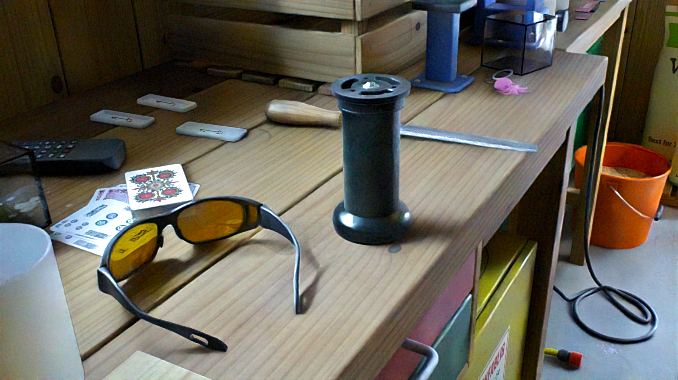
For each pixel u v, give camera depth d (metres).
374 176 0.548
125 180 0.699
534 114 0.836
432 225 0.594
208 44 1.007
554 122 0.818
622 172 2.256
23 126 0.854
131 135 0.814
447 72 0.934
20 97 0.904
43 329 0.362
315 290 0.511
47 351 0.368
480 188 0.657
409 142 0.767
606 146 2.276
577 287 1.981
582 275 2.036
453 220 0.601
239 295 0.508
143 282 0.528
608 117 1.867
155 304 0.503
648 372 1.652
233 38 0.976
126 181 0.657
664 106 2.495
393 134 0.540
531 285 1.195
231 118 0.857
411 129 0.774
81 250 0.574
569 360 1.673
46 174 0.718
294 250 0.564
